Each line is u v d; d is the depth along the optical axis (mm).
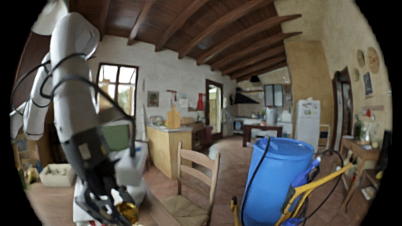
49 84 54
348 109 1532
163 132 1676
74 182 251
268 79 4478
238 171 1895
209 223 554
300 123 1917
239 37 2274
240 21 1852
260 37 2376
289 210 425
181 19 1562
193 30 2100
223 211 956
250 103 4926
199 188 655
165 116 2734
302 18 1105
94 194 75
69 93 64
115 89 1809
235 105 5495
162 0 1132
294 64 2301
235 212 812
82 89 82
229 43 2502
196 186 676
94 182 78
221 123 4567
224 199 1171
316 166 351
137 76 2183
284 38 2036
